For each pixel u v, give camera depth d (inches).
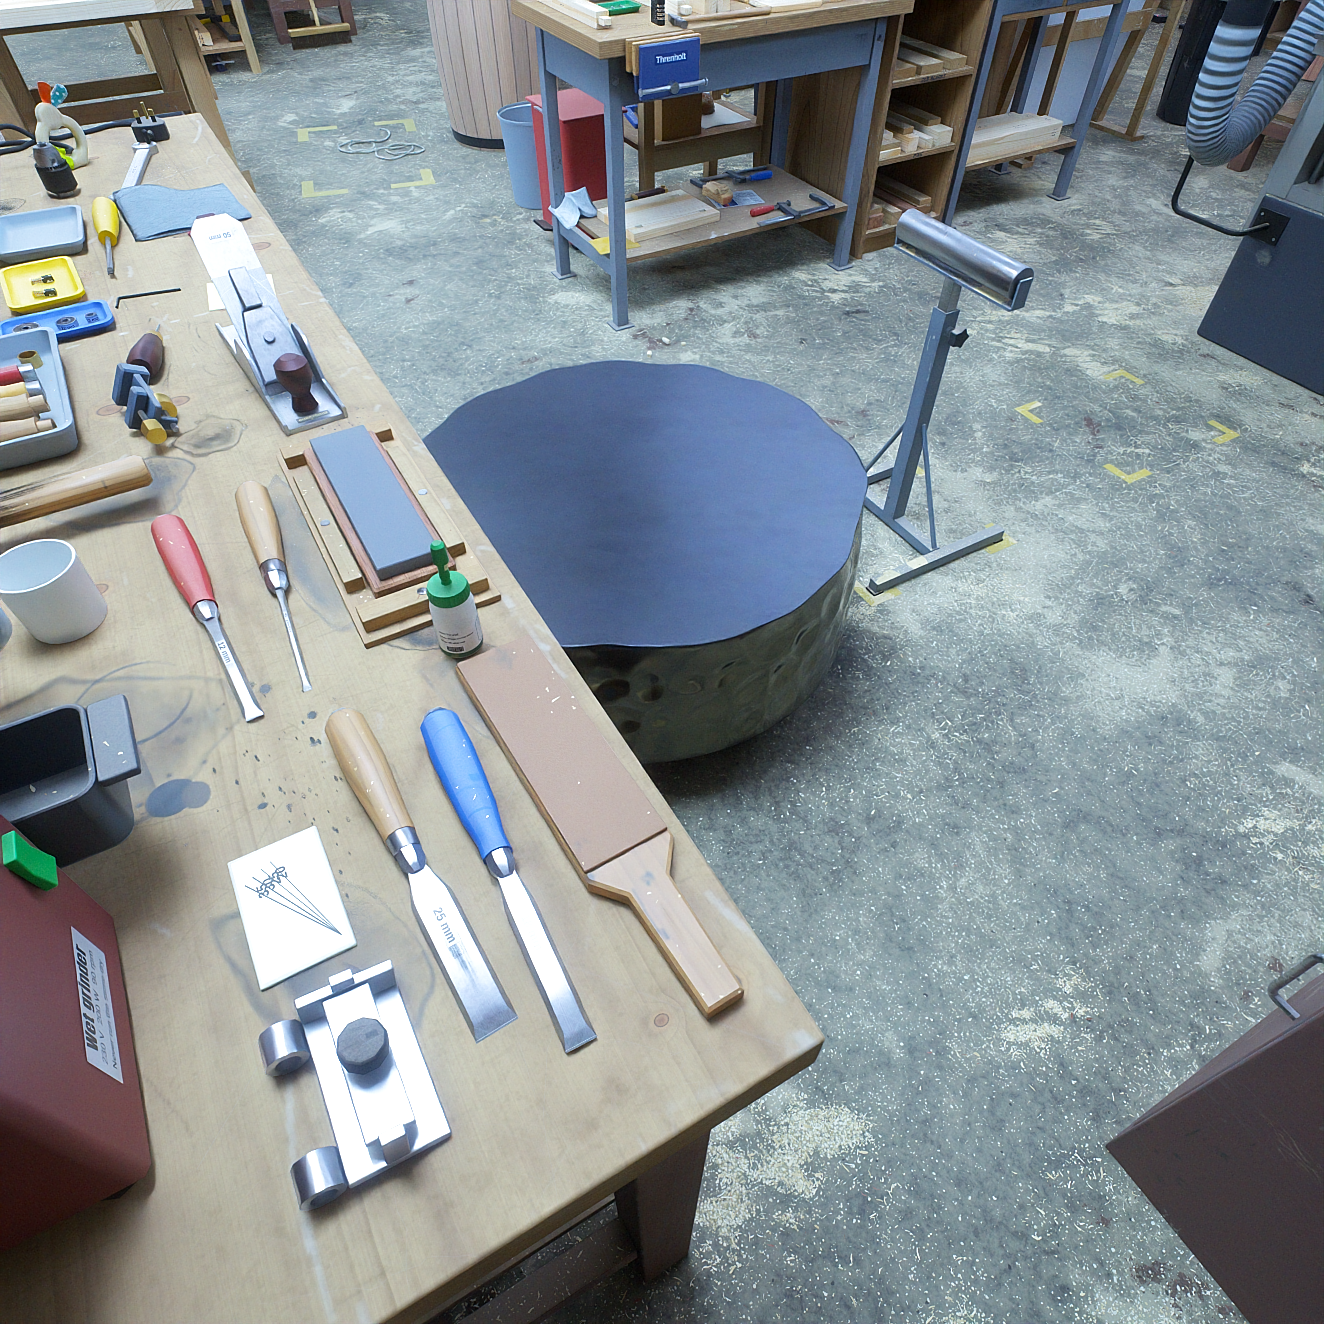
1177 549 82.39
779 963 55.20
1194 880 59.15
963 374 103.91
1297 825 62.08
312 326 38.27
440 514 28.26
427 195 141.54
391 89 180.53
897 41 105.62
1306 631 75.11
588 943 19.22
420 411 98.26
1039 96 154.37
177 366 35.93
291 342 34.17
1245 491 88.51
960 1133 48.64
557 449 63.60
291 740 22.97
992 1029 52.47
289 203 139.17
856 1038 52.10
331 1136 16.62
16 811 19.06
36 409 32.32
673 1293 43.72
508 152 132.62
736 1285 43.94
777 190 120.25
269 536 27.24
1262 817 62.48
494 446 63.85
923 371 71.99
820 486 60.64
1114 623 75.73
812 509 58.91
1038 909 57.71
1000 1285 43.96
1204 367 105.07
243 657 24.97
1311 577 79.78
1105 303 116.34
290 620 25.59
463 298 116.99
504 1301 37.07
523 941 18.84
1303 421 97.14
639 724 55.40
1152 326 112.05
